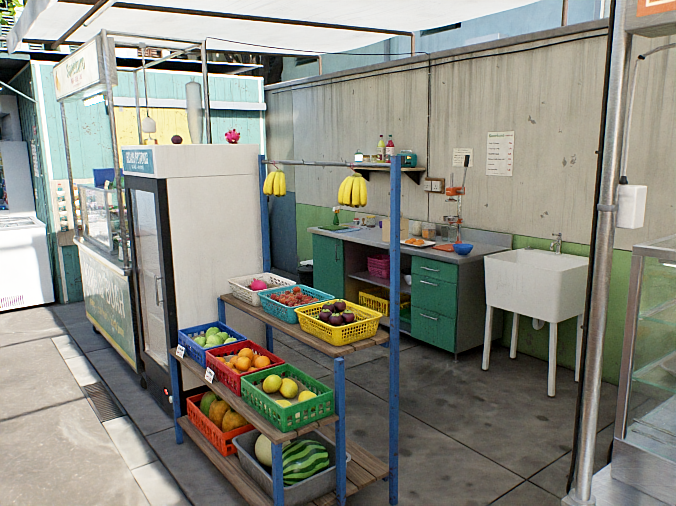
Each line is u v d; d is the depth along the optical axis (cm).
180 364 289.2
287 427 195.5
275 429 198.0
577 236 358.2
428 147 456.4
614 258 340.1
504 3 359.3
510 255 377.8
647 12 85.6
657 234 317.4
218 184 285.2
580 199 353.1
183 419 282.7
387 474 235.1
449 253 381.1
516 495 242.2
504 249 392.9
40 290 537.0
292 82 609.5
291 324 239.8
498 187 404.1
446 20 403.5
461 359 395.9
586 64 338.1
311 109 589.6
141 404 333.2
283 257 683.6
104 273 381.0
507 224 402.0
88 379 370.5
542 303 328.0
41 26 359.9
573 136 351.3
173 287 278.9
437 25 422.6
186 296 283.8
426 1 340.9
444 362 390.9
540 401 329.9
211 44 460.8
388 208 508.2
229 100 629.3
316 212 608.6
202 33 410.1
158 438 293.9
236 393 225.3
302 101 601.8
